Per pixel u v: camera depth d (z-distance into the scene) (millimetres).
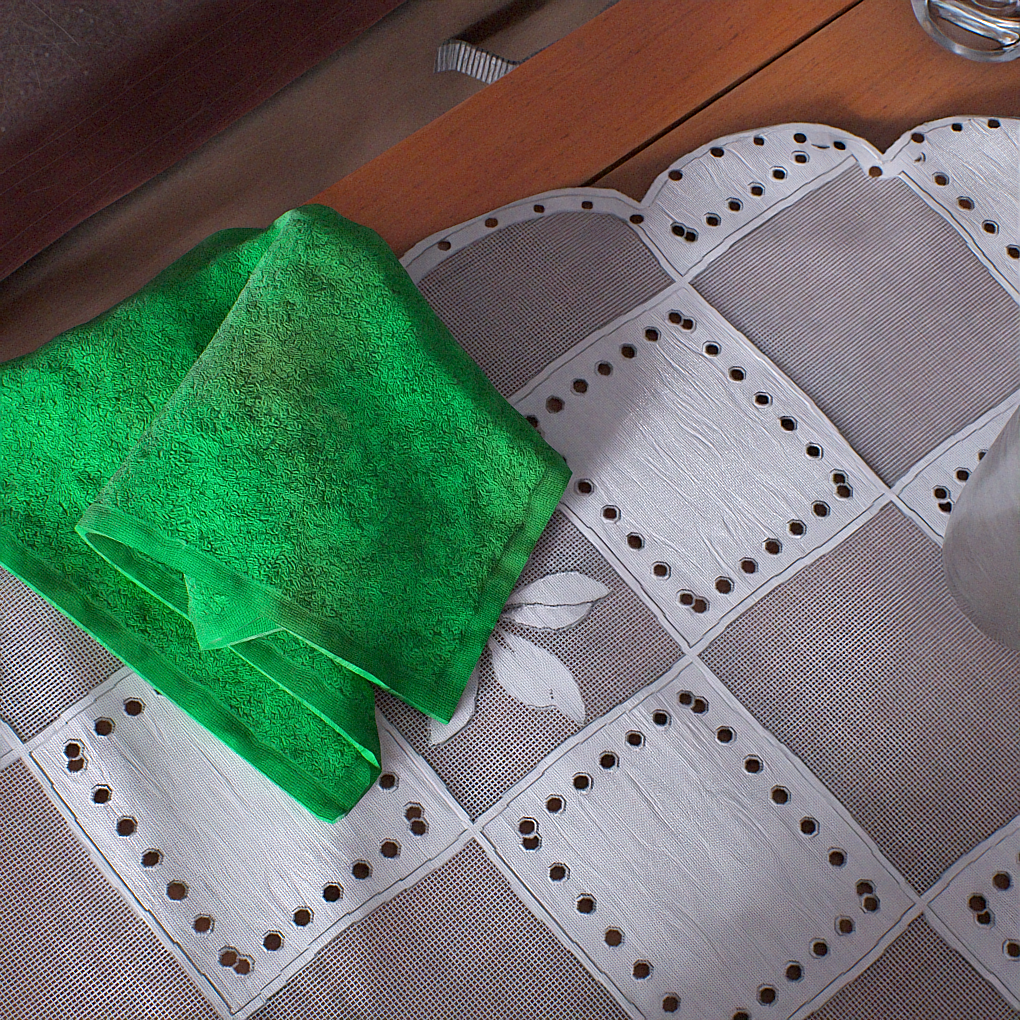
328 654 618
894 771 635
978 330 708
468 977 599
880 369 701
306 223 650
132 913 598
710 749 632
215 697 622
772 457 678
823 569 664
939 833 627
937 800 632
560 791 621
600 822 618
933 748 642
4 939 592
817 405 688
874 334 707
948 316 710
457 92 1209
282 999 591
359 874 609
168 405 630
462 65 1164
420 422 643
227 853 605
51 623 635
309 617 615
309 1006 588
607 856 613
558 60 746
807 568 666
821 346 699
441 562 641
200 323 658
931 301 711
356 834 609
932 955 614
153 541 613
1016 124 745
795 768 633
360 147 1165
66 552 636
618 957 601
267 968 592
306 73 1071
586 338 692
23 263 967
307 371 629
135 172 973
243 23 945
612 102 740
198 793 613
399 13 1095
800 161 736
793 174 729
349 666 620
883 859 622
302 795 609
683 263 709
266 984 590
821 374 698
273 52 983
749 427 682
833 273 717
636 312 699
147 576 633
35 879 600
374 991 595
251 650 624
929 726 646
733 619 653
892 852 627
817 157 733
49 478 643
